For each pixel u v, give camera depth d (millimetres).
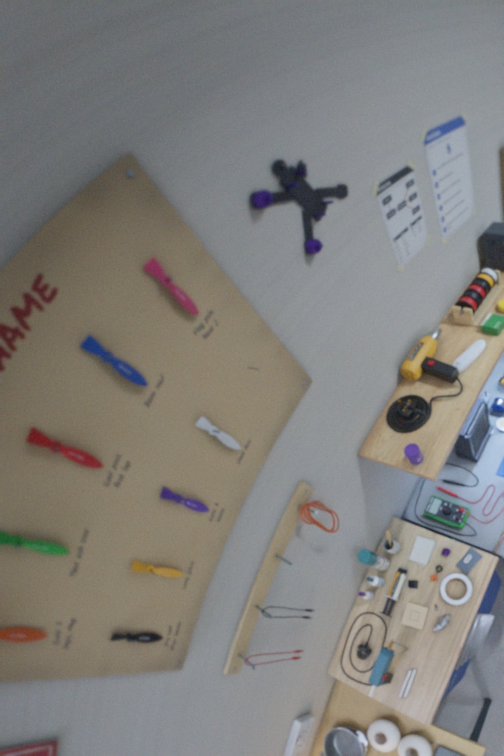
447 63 321
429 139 440
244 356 390
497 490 1212
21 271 95
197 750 508
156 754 400
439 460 789
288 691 831
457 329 882
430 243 664
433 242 672
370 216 462
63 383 172
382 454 802
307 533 732
